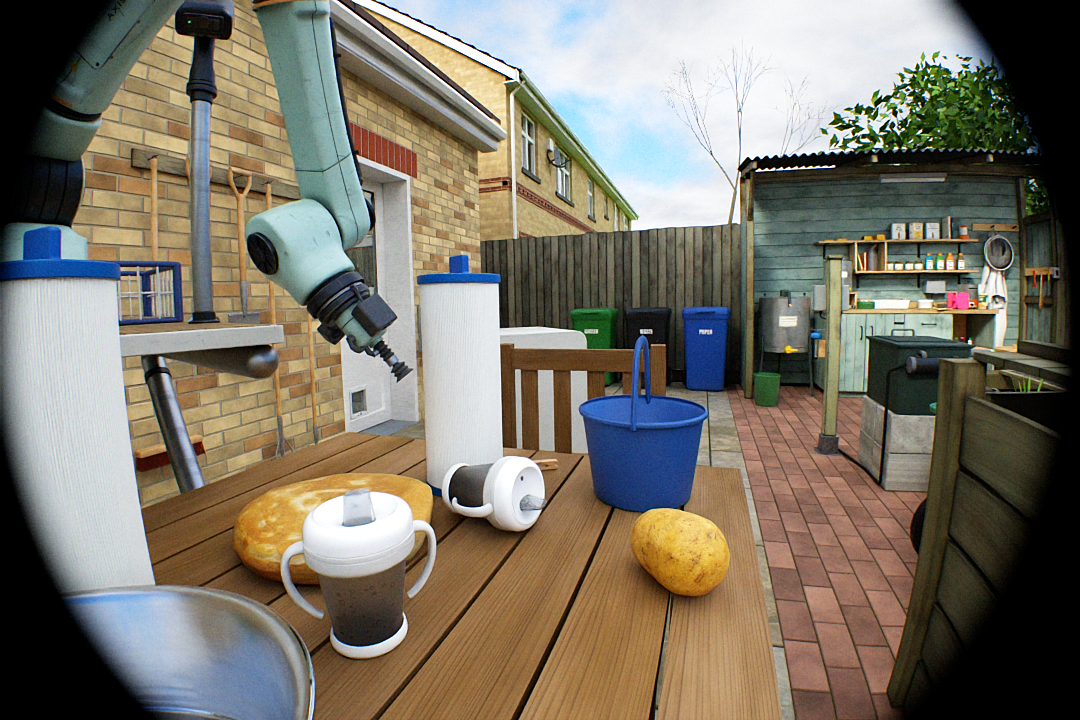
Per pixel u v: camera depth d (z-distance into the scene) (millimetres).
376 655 332
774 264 4953
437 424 633
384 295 3849
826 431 2829
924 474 2134
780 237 4910
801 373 4941
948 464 872
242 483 678
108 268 306
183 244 2046
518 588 427
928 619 894
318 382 2879
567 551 491
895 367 2158
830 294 2766
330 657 331
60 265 267
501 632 365
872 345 2531
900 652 961
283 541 431
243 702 252
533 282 5988
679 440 560
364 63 2964
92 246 1661
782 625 1317
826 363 2824
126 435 328
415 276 3865
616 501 588
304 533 325
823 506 2101
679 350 5441
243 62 2283
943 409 898
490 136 4789
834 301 2761
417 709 285
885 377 2325
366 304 492
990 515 714
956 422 863
